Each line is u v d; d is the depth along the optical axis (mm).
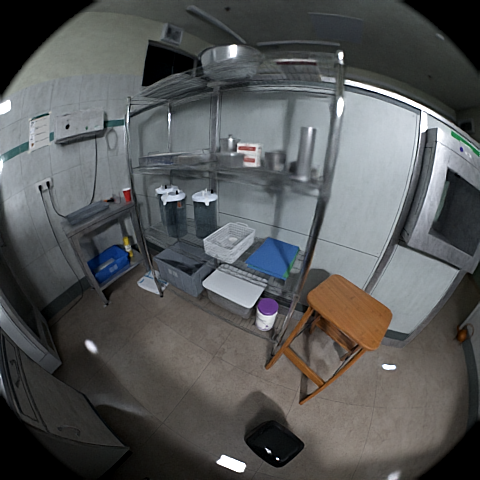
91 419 298
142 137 1184
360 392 751
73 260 1128
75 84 489
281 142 803
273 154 661
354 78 1616
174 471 299
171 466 326
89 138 931
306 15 618
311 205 894
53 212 842
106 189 1310
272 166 695
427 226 523
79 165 953
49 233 841
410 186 581
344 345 896
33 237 682
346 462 325
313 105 637
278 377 923
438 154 365
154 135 1121
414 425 339
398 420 452
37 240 726
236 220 1160
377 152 608
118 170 1361
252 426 637
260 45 1442
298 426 624
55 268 939
